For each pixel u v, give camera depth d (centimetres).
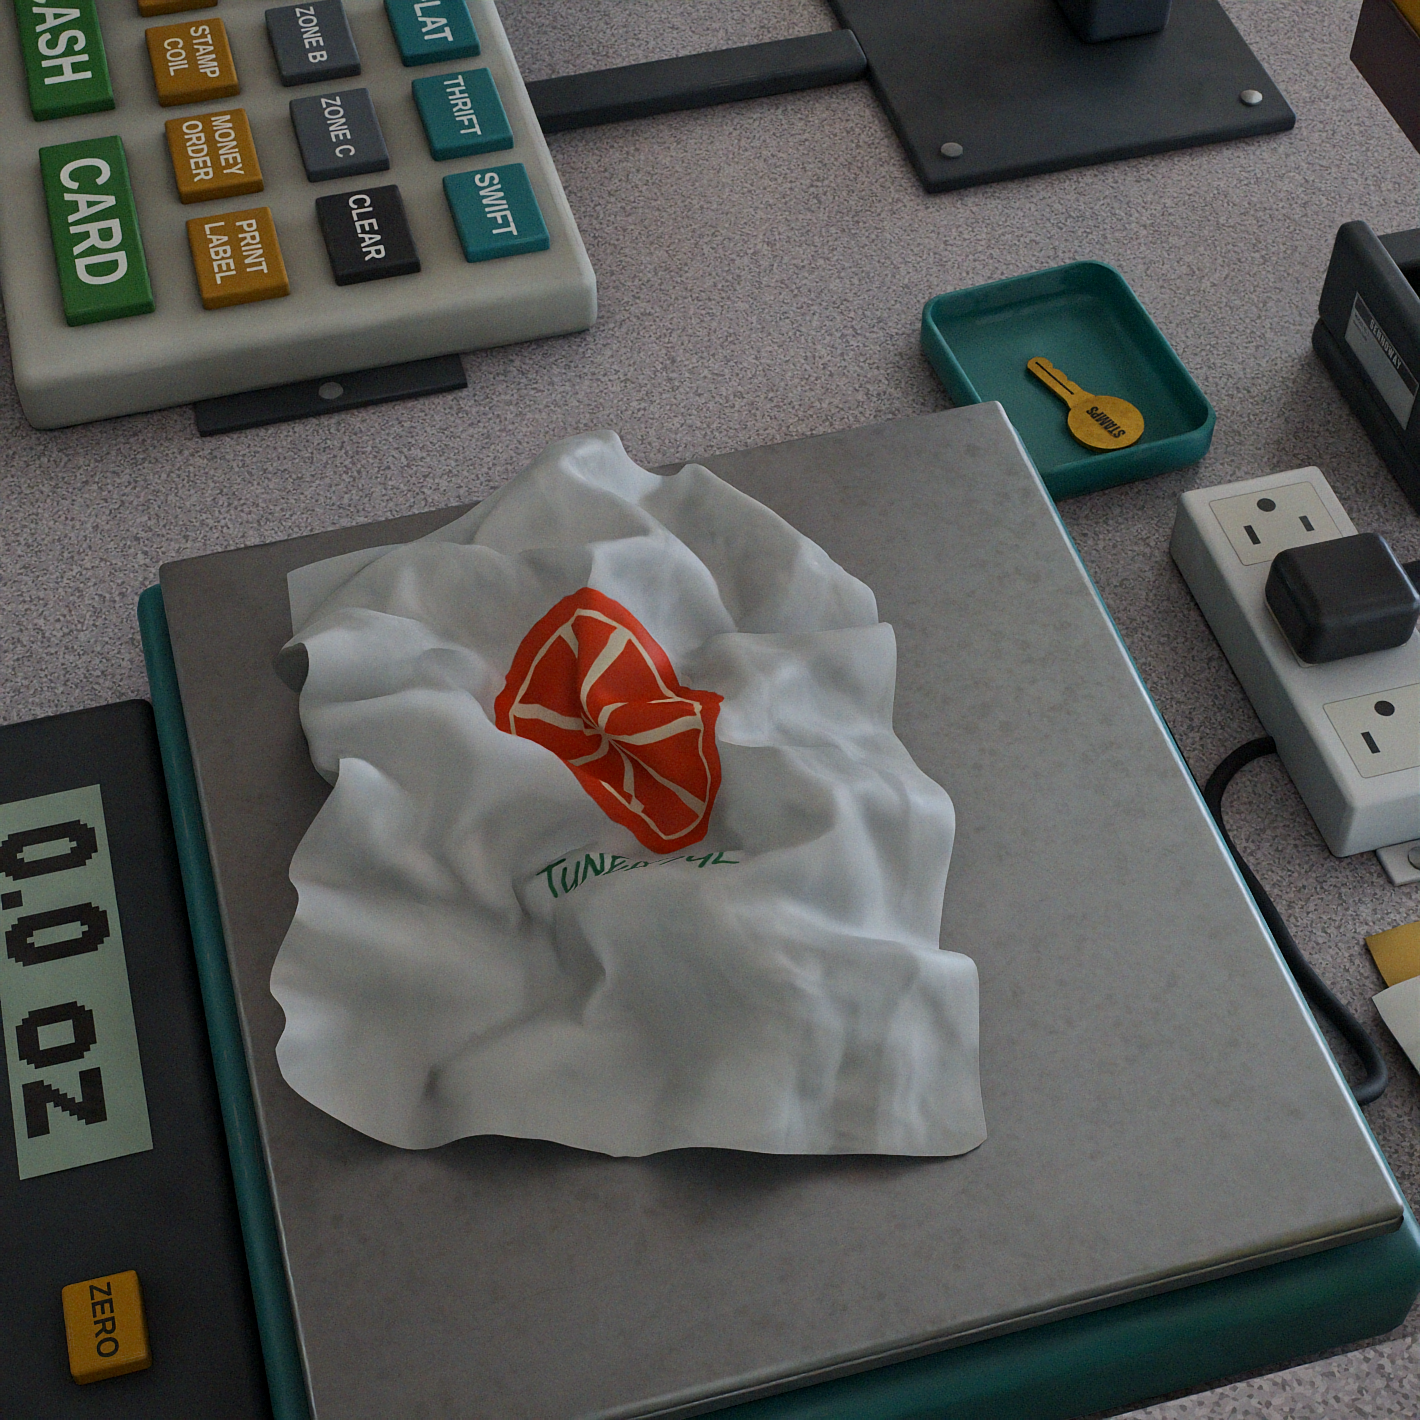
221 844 69.5
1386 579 77.4
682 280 94.7
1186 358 91.9
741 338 92.6
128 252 90.2
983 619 74.9
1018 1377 61.5
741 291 94.3
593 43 104.3
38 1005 69.6
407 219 91.5
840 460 79.2
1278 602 78.6
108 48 99.2
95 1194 65.9
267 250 90.3
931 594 75.5
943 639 74.4
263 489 87.6
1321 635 76.8
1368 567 77.8
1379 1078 70.5
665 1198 62.4
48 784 74.7
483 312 90.3
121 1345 62.4
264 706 72.7
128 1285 63.5
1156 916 67.9
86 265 89.8
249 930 67.7
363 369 90.9
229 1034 67.5
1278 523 82.3
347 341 89.6
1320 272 94.9
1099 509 86.9
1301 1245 62.2
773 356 92.0
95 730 76.0
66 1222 65.3
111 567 85.2
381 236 90.8
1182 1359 63.2
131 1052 68.6
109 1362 62.2
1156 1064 64.9
